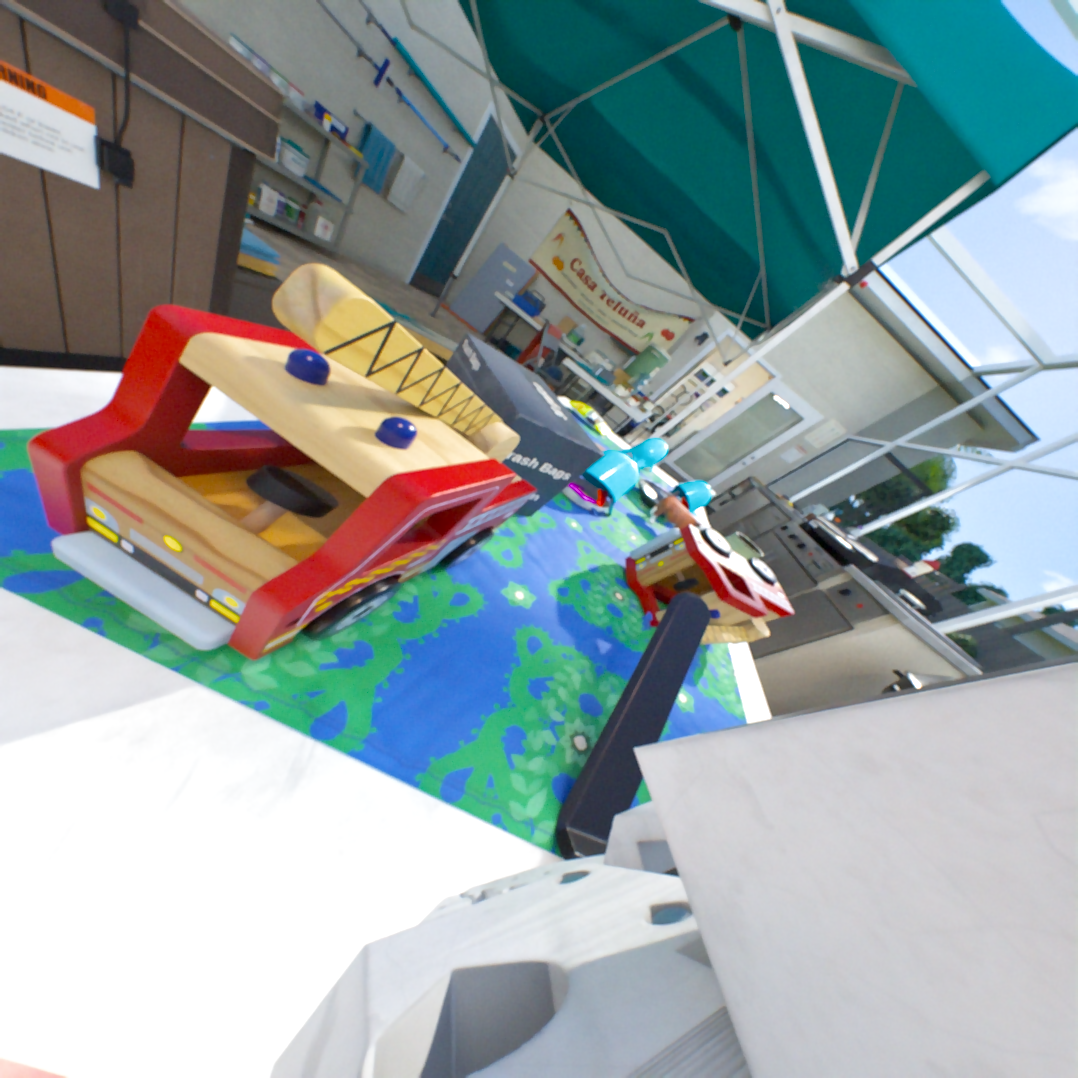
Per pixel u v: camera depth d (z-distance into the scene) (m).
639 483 0.752
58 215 0.703
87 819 0.103
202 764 0.123
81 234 0.744
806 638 1.567
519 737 0.200
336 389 0.120
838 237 1.083
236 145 0.817
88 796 0.106
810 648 1.534
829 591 1.700
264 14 2.092
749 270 2.972
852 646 1.464
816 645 1.525
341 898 0.120
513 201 4.431
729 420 4.778
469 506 0.160
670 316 3.462
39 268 0.743
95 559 0.125
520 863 0.158
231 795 0.122
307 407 0.103
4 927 0.086
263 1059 0.093
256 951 0.104
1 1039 0.078
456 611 0.239
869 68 1.220
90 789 0.107
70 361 0.911
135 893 0.099
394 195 3.390
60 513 0.124
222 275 0.981
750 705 0.391
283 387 0.103
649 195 2.937
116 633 0.134
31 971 0.084
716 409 7.121
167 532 0.114
